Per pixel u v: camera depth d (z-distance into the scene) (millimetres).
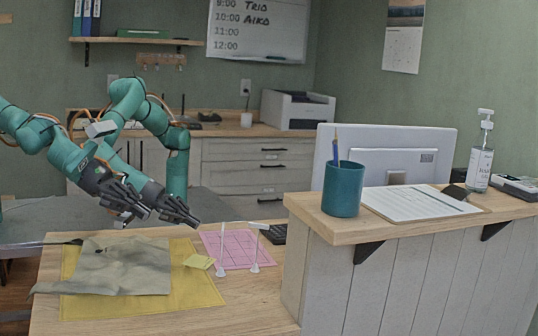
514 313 1330
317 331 957
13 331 1795
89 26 2138
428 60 1973
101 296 964
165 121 1526
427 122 2008
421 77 2029
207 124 2614
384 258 973
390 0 2196
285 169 2715
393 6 2177
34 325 807
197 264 1177
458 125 1820
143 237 1286
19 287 2183
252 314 970
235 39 2742
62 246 1185
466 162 1785
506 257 1194
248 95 2890
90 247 1185
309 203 905
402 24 2122
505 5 1507
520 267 1252
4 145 2346
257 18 2756
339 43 2711
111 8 2390
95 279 1001
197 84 2739
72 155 884
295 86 3012
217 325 915
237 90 2856
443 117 1906
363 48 2470
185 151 1705
